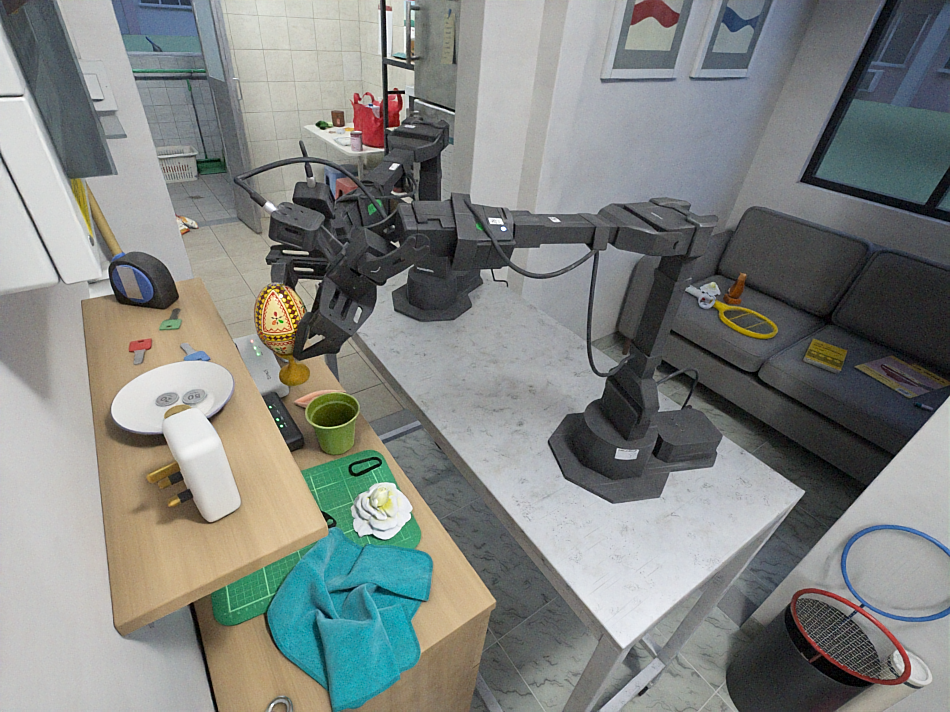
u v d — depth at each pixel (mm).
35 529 251
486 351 1086
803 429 1941
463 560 711
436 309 1204
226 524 382
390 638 613
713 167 2389
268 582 664
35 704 193
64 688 222
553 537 709
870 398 1770
